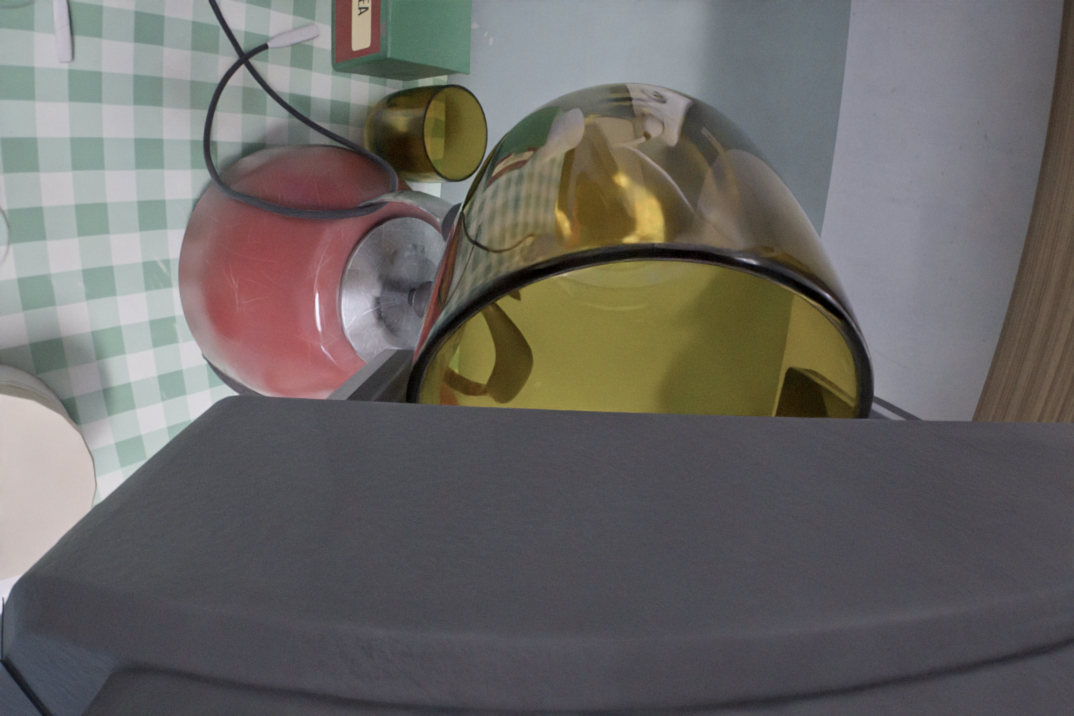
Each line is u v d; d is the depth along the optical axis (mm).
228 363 290
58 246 232
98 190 242
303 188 264
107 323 267
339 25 327
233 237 255
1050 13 195
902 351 299
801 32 283
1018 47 212
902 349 299
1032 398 193
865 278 303
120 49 226
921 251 278
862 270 303
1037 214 221
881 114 270
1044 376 185
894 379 306
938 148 256
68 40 198
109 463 285
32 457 195
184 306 286
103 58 220
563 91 392
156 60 245
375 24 308
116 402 283
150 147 261
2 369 209
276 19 298
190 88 269
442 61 348
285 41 302
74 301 247
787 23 286
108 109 233
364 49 321
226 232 256
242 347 275
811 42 281
